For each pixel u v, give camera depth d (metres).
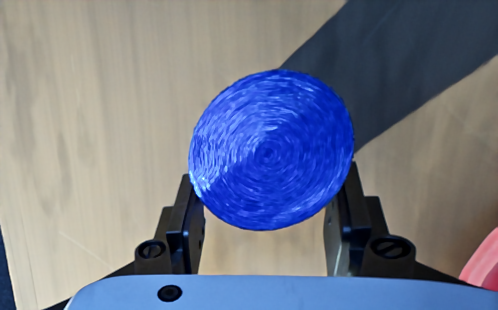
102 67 0.205
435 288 0.081
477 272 0.132
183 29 0.187
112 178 0.219
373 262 0.108
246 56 0.181
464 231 0.172
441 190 0.170
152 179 0.212
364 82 0.169
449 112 0.163
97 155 0.219
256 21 0.176
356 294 0.085
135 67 0.199
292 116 0.120
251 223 0.133
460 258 0.175
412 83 0.164
